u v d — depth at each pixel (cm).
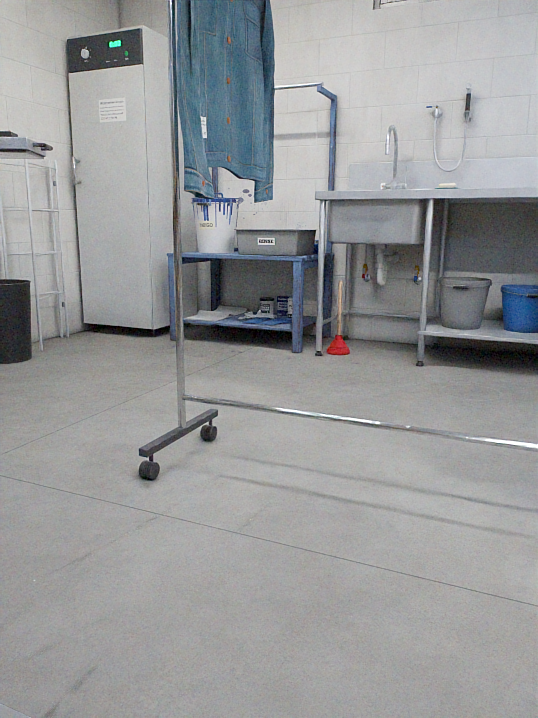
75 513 150.8
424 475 175.4
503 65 320.0
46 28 351.7
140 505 155.4
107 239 378.0
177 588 120.1
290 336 392.2
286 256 337.0
